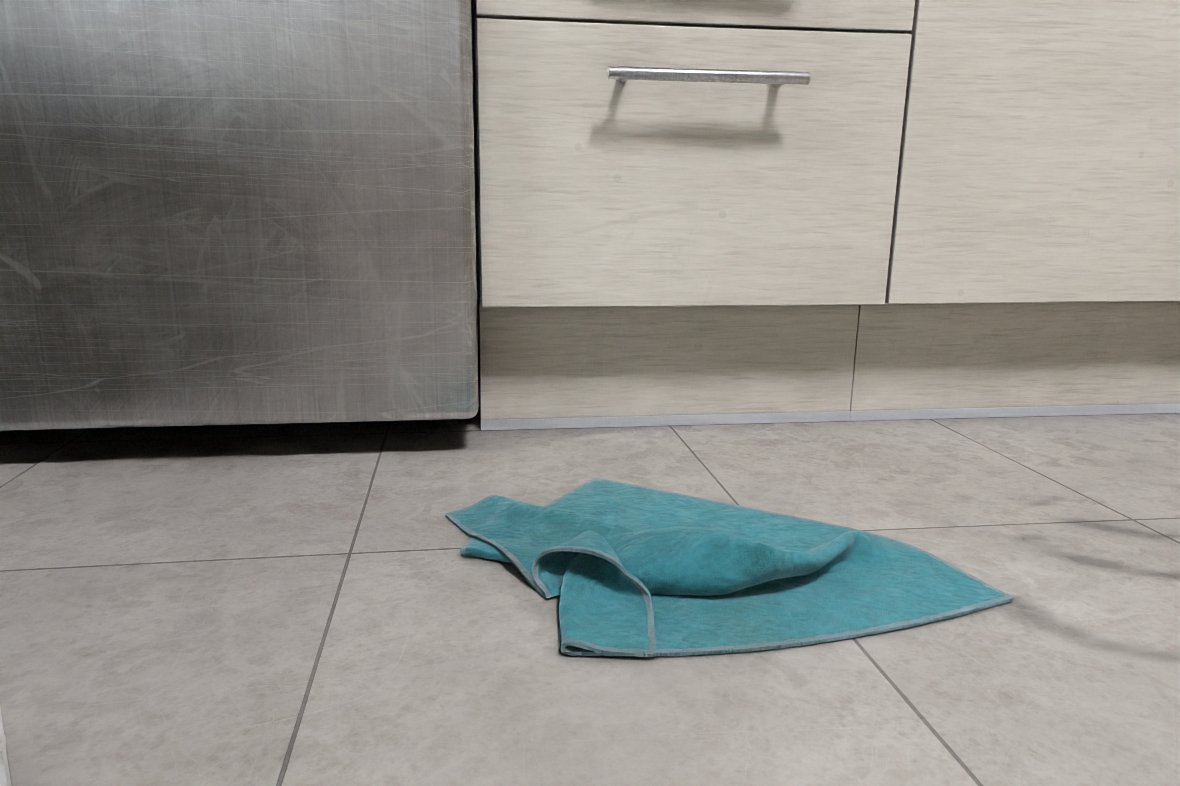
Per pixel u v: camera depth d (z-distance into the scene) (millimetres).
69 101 764
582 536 612
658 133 880
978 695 487
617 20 850
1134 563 663
